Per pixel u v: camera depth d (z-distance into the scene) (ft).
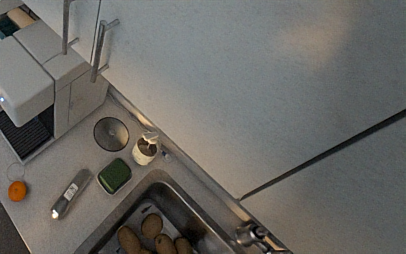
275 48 0.962
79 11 1.846
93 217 3.025
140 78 1.654
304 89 0.949
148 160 3.231
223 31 1.088
